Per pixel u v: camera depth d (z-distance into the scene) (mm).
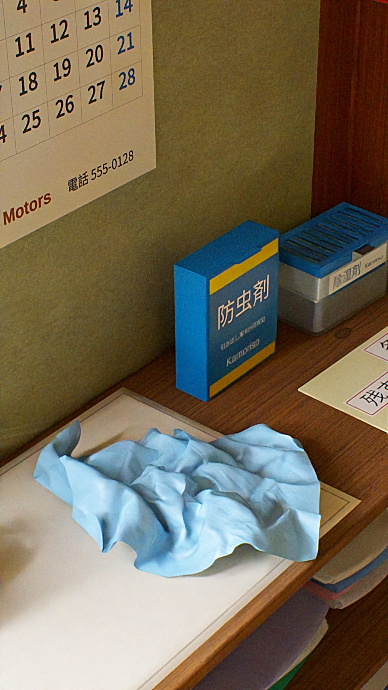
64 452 1362
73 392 1491
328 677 1537
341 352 1585
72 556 1290
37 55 1253
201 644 1193
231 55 1504
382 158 1748
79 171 1355
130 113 1386
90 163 1364
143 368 1559
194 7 1424
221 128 1537
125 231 1464
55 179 1331
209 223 1584
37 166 1304
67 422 1472
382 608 1630
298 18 1582
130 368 1560
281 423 1468
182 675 1163
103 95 1344
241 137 1575
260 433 1407
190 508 1287
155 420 1473
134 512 1259
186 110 1475
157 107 1433
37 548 1300
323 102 1685
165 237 1525
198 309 1444
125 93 1370
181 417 1478
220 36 1477
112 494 1267
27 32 1233
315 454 1422
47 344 1426
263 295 1517
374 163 1759
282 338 1611
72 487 1290
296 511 1281
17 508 1350
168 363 1567
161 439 1365
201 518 1281
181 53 1434
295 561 1283
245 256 1451
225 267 1437
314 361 1569
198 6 1429
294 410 1488
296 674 1541
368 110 1729
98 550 1297
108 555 1291
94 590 1251
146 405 1497
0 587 1255
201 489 1325
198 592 1248
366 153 1761
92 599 1241
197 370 1488
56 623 1216
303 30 1599
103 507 1266
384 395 1506
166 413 1484
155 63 1406
